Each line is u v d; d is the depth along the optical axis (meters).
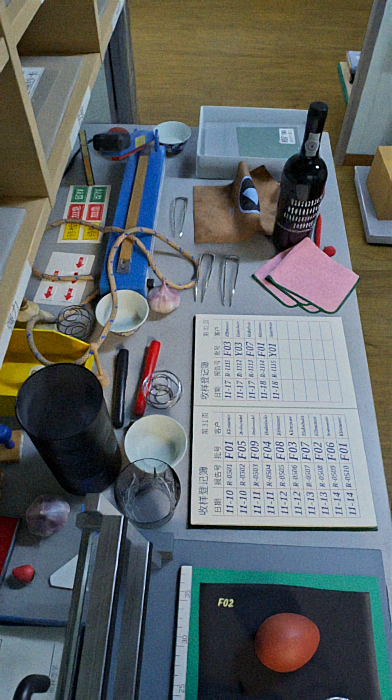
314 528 0.688
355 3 3.680
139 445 0.746
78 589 0.439
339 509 0.694
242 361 0.831
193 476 0.720
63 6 0.456
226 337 0.859
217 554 0.643
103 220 1.038
